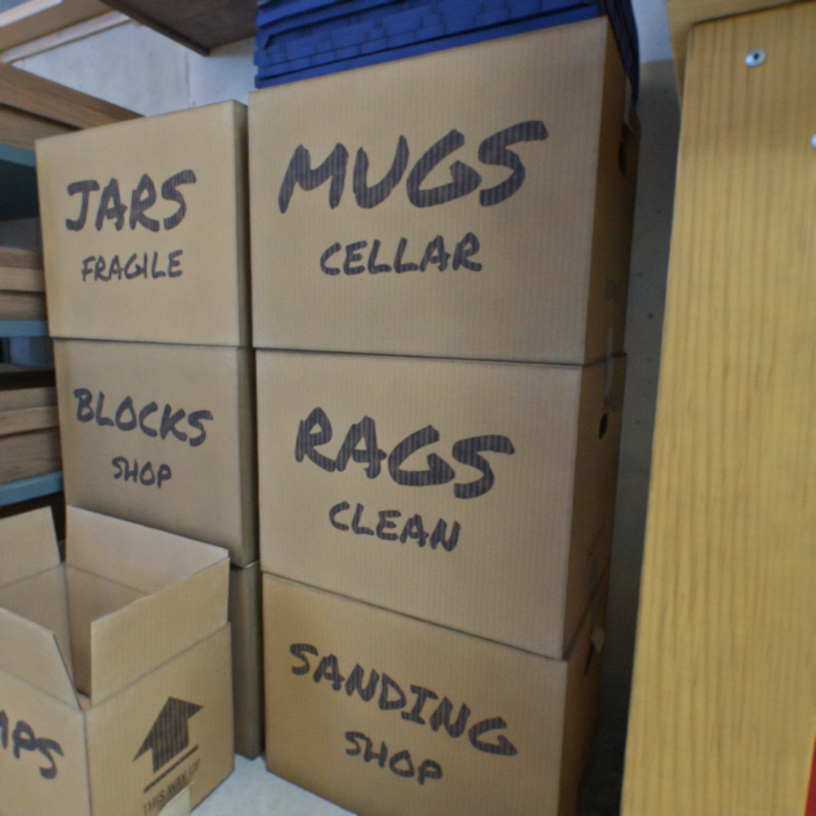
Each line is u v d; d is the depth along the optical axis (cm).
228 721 84.1
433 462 66.6
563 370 58.1
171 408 87.0
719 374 29.0
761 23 26.4
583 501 64.4
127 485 94.6
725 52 27.2
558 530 60.5
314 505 76.2
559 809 66.1
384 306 66.9
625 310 84.7
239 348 79.5
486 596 65.6
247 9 103.3
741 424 28.8
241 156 76.4
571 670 64.8
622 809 34.4
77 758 65.1
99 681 64.3
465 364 63.2
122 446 94.1
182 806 77.4
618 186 67.3
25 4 132.7
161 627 71.0
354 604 75.2
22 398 106.7
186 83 123.6
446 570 67.8
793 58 26.0
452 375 64.1
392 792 76.3
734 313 28.3
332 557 75.8
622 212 72.2
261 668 89.0
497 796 68.9
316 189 69.2
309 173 69.3
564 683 63.0
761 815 30.7
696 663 31.3
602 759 91.2
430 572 68.9
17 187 117.4
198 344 82.7
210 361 81.7
